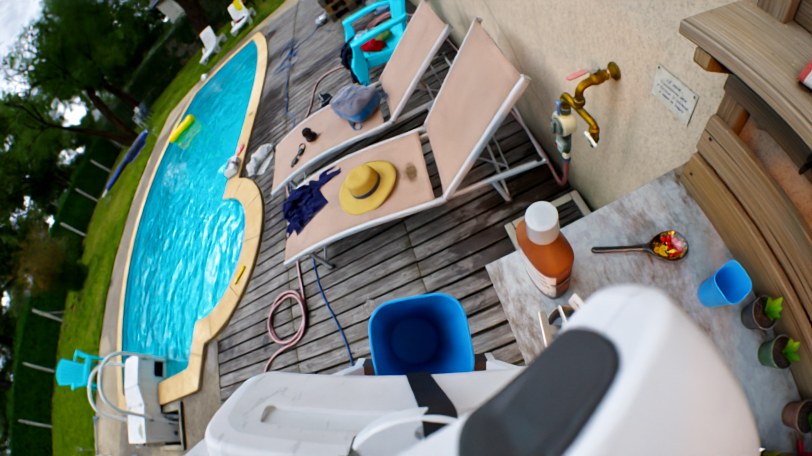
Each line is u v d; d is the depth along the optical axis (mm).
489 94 1081
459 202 1732
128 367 2327
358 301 1747
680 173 512
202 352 2177
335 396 127
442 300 202
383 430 89
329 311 1805
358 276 1817
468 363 185
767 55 153
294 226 1736
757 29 164
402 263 1727
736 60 170
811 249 215
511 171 1374
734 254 401
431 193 1473
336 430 104
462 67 1274
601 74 644
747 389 314
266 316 2020
